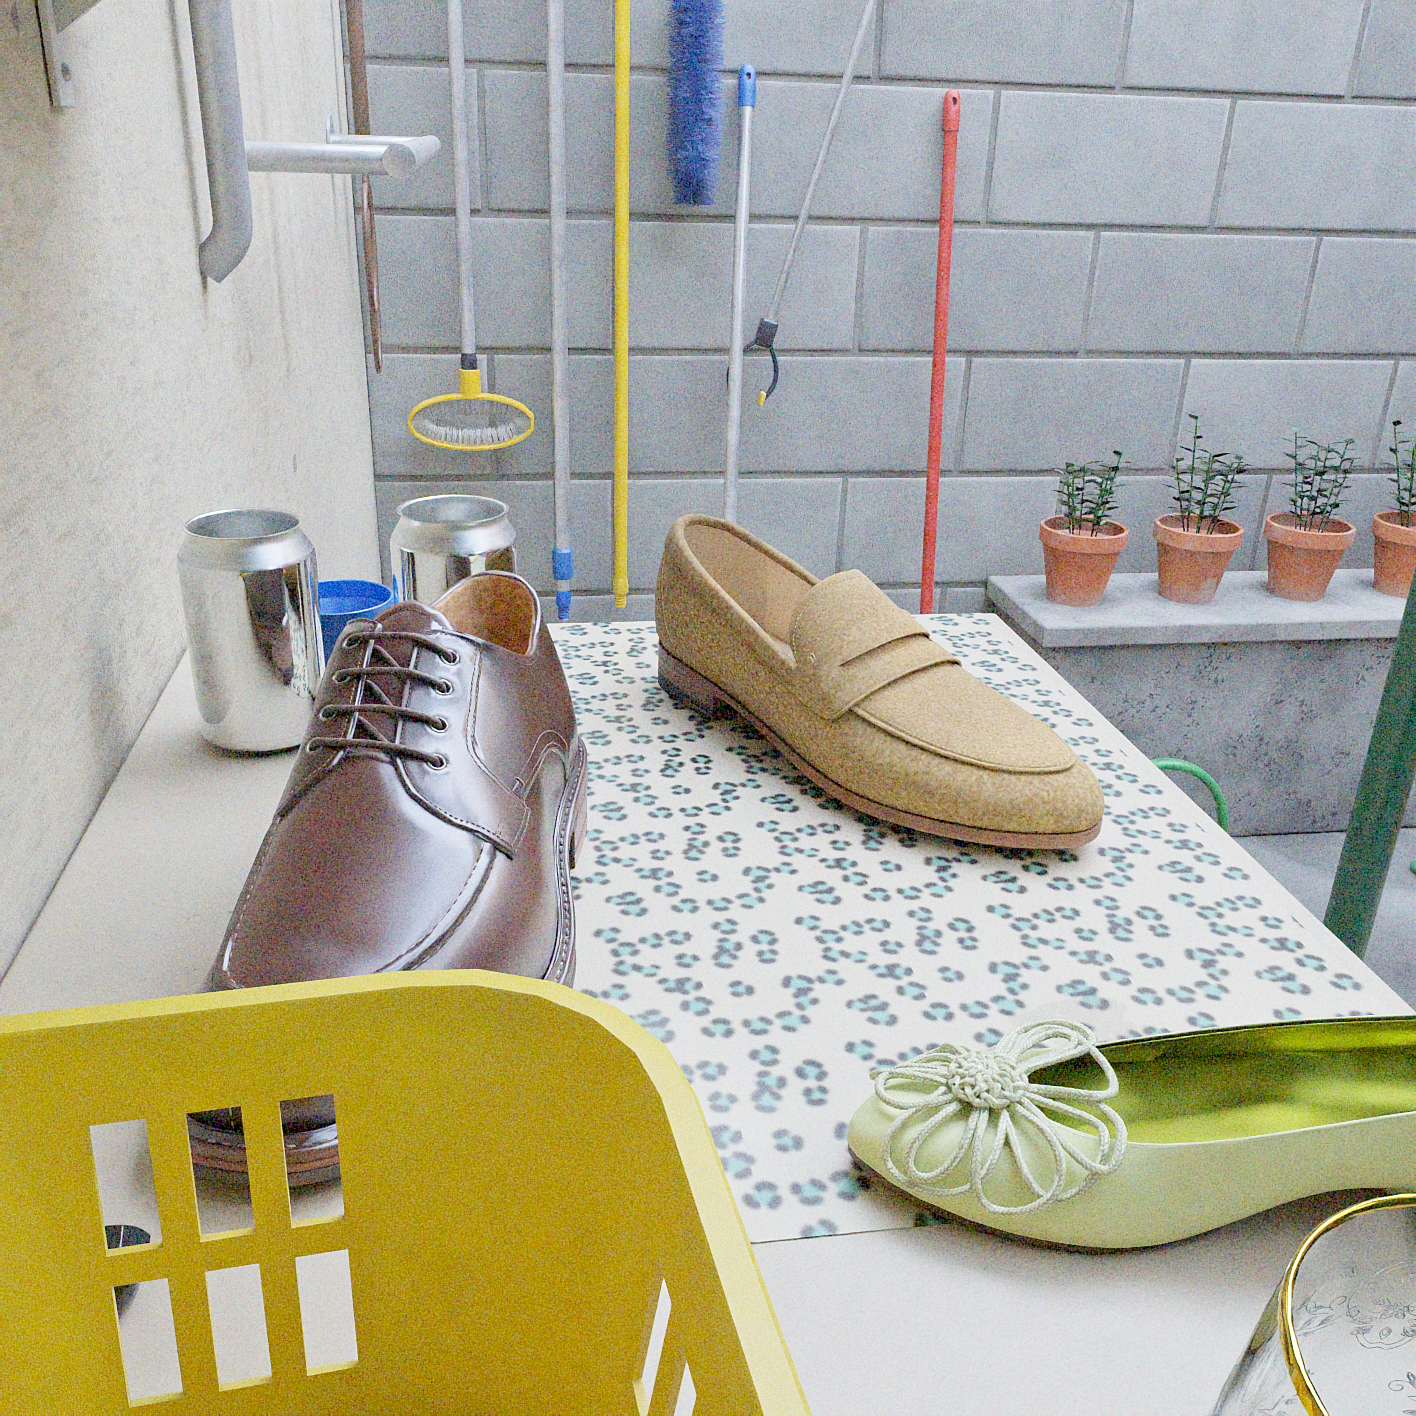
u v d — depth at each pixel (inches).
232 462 39.67
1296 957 21.03
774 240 84.81
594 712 28.99
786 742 26.55
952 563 95.95
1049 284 88.76
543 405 86.77
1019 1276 14.97
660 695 29.98
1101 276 89.12
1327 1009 19.78
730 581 30.59
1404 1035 16.55
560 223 80.38
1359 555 100.98
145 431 29.65
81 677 24.42
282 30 53.21
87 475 25.23
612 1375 11.24
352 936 16.73
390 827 17.91
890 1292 14.70
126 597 27.62
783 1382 8.14
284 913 16.98
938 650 25.65
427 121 78.90
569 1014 11.51
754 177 83.10
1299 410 95.33
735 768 26.65
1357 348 94.11
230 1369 13.54
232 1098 11.60
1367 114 87.50
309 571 25.77
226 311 39.58
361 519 77.89
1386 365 94.97
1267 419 95.23
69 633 23.82
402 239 81.35
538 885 18.94
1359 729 95.07
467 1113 12.07
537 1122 11.87
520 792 19.62
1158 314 90.81
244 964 16.39
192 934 20.70
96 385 26.02
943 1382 13.66
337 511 65.91
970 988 19.98
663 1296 14.56
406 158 41.16
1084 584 89.76
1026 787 23.20
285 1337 12.34
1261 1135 14.91
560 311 82.40
